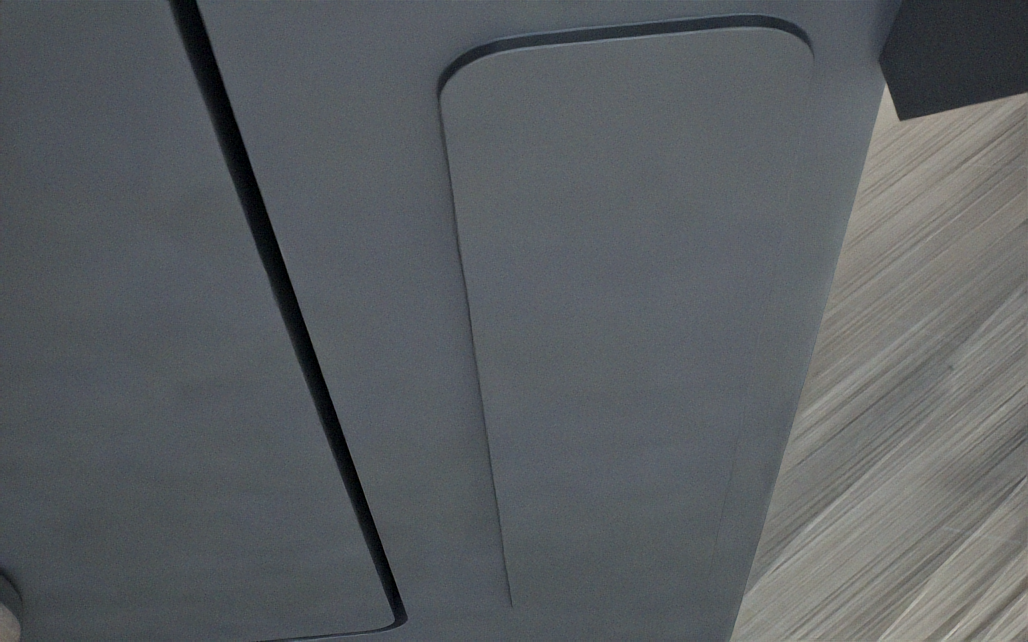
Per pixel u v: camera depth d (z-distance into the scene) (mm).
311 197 89
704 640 177
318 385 116
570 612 159
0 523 127
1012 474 199
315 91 80
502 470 124
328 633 161
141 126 81
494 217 91
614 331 105
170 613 151
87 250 91
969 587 193
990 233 214
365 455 121
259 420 114
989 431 202
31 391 106
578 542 141
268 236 98
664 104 83
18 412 109
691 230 94
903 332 208
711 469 129
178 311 99
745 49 79
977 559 195
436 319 103
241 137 91
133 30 74
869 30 80
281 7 74
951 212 215
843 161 91
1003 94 73
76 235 89
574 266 97
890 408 203
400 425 117
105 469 119
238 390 109
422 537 138
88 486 122
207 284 96
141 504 126
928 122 221
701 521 139
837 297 210
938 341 207
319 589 148
